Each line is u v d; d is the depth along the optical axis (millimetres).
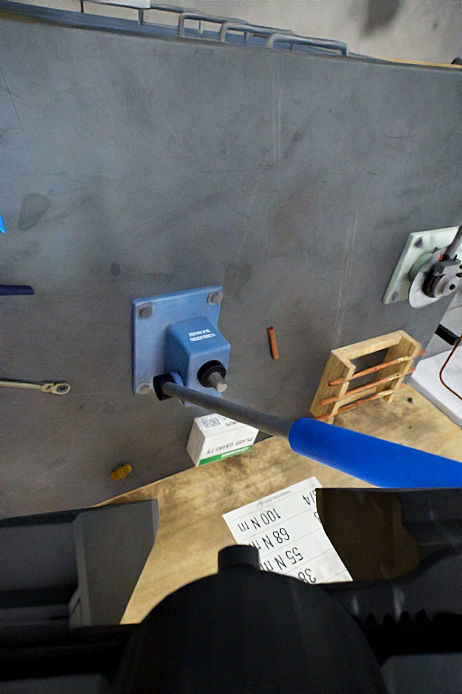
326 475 869
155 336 573
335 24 1376
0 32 325
